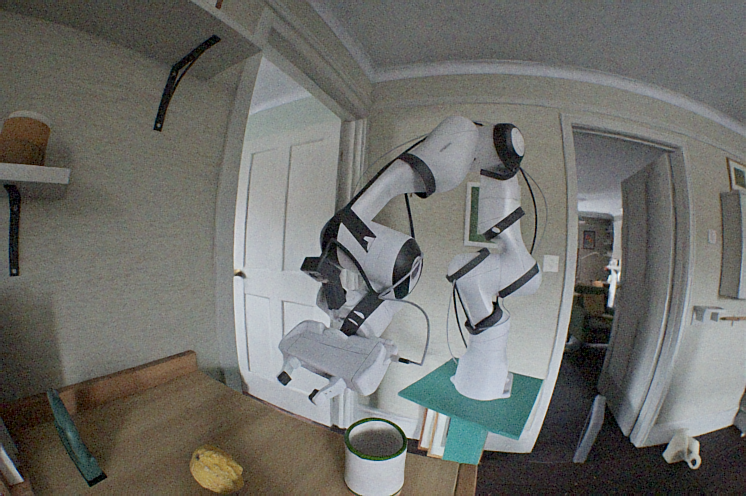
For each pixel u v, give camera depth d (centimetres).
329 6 85.0
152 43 29.6
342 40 107.9
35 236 20.4
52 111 17.9
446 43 109.4
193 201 55.7
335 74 108.8
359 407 161.1
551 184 117.3
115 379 34.2
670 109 77.5
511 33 89.8
